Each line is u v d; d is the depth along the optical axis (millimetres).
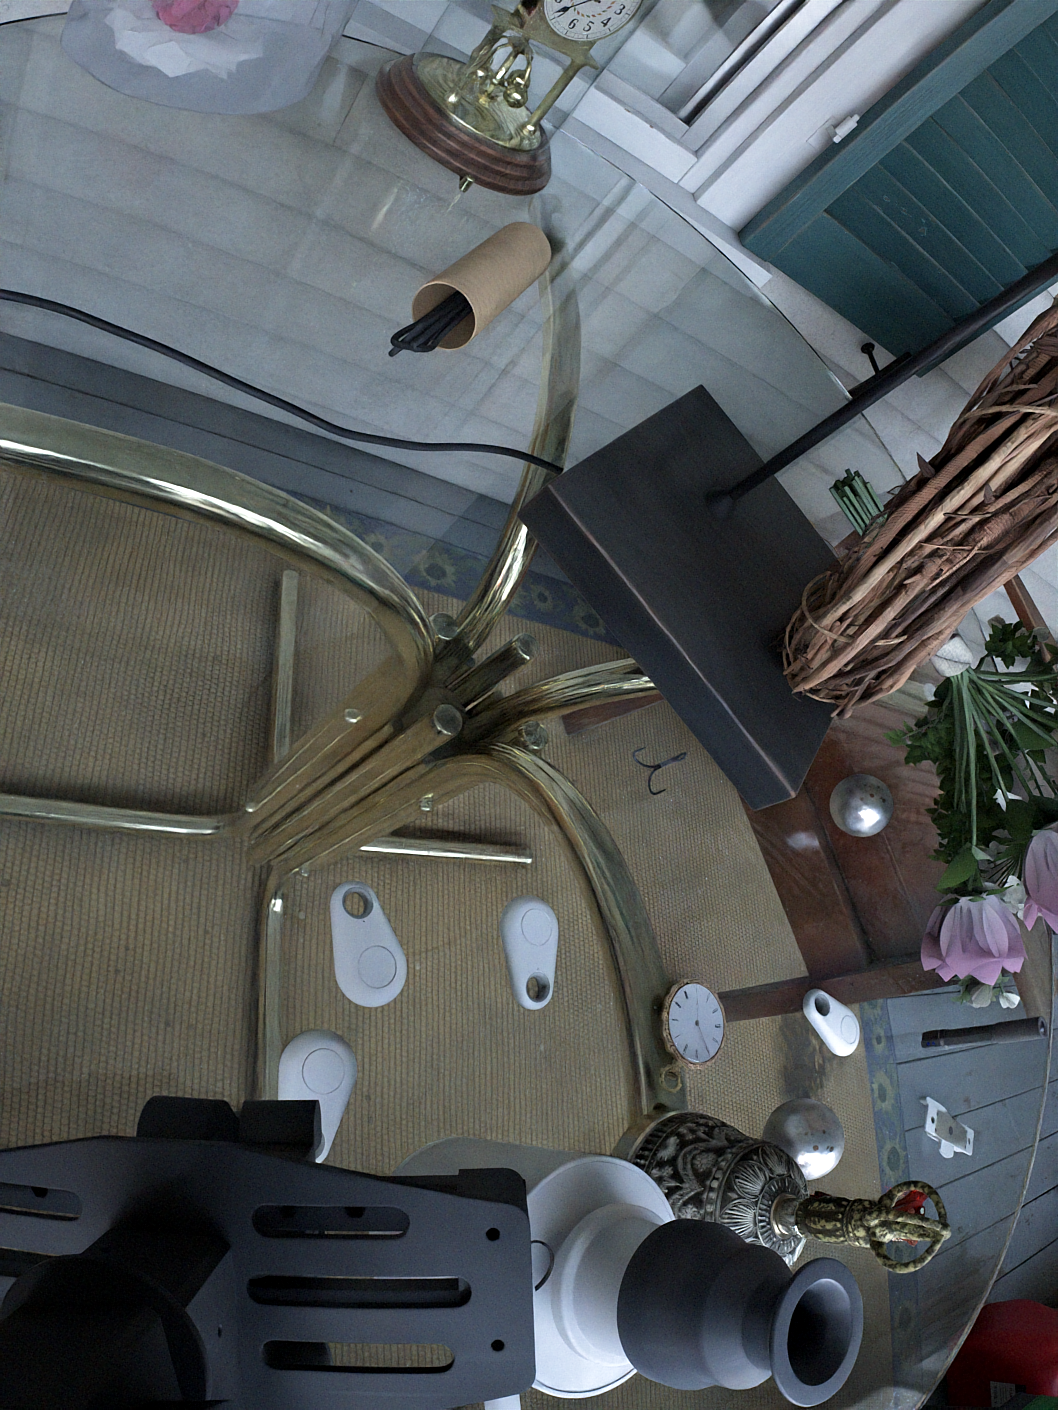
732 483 554
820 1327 167
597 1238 212
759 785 470
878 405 1330
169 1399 101
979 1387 1275
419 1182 161
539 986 355
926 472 300
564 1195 229
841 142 837
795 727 484
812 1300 171
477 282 466
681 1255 185
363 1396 135
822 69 783
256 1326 138
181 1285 120
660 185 923
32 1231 141
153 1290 110
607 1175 240
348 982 301
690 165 922
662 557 472
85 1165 145
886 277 1013
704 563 495
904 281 1018
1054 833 404
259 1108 189
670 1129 341
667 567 471
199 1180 145
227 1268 138
